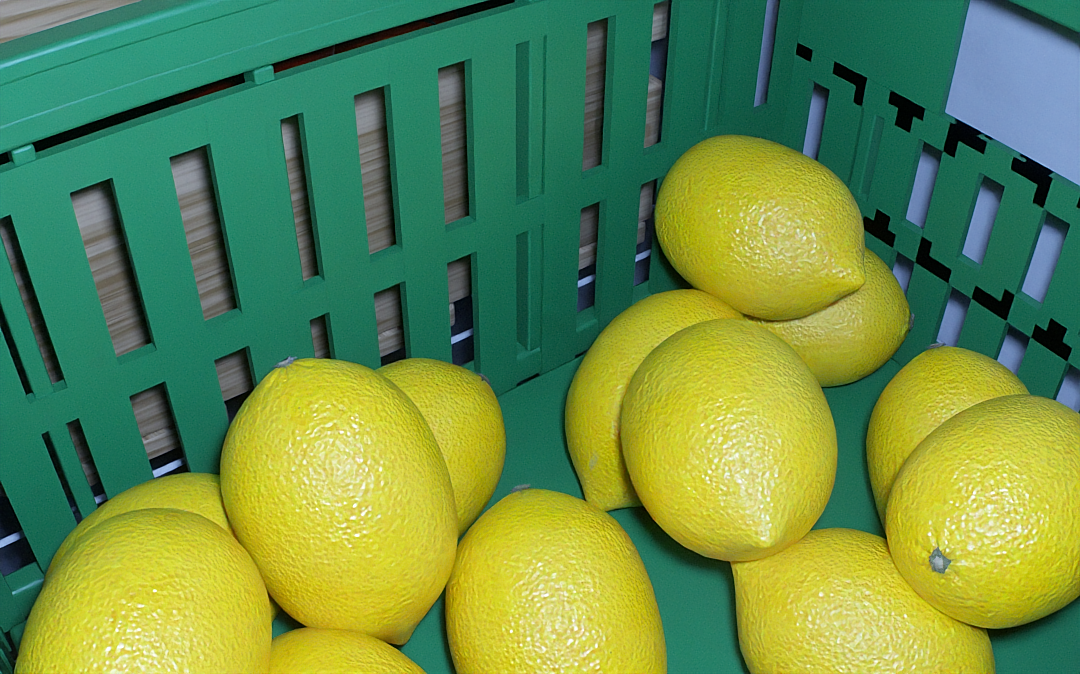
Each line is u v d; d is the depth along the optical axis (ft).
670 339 1.010
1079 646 1.074
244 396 2.189
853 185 1.382
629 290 1.429
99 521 0.963
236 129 0.961
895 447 1.081
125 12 0.860
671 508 0.920
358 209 1.093
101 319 0.979
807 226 1.118
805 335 1.264
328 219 1.078
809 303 1.154
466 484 1.081
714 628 1.106
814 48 1.342
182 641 0.752
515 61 1.110
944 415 1.049
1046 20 1.337
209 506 0.966
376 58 1.009
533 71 1.136
